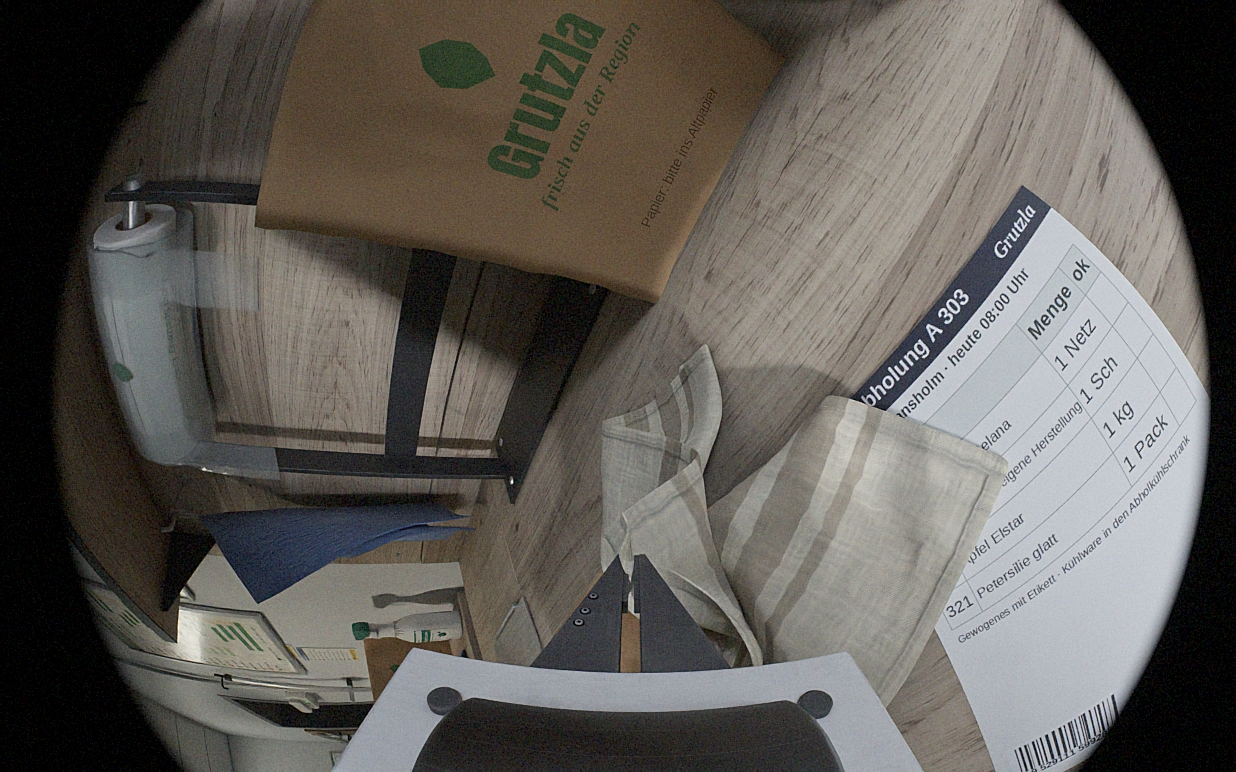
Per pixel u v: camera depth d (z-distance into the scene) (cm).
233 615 57.2
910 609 12.3
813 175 18.3
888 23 12.9
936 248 13.2
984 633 9.9
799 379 18.9
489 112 16.7
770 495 16.6
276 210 13.7
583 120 18.9
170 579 31.1
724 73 19.3
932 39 11.1
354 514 46.7
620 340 32.0
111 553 17.2
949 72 11.0
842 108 16.4
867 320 16.1
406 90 13.9
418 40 12.4
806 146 18.5
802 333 18.9
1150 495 5.1
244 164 20.5
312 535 40.2
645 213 24.4
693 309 25.5
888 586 13.4
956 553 11.6
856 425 15.4
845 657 6.3
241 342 30.2
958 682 10.1
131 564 21.5
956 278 12.5
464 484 60.2
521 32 14.3
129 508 23.8
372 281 34.7
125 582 18.9
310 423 40.9
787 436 19.3
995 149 10.2
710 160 23.1
